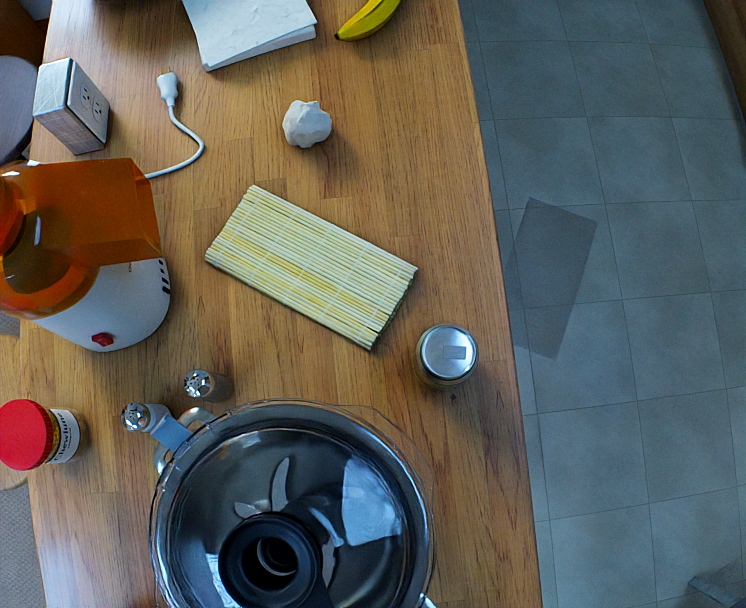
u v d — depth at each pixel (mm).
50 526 686
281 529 421
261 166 749
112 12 769
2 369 979
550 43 1812
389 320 733
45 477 692
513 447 725
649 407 1693
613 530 1650
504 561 709
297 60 769
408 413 724
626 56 1822
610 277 1730
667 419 1692
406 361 730
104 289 565
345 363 727
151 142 747
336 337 730
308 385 722
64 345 712
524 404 1678
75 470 696
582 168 1765
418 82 772
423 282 742
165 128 750
